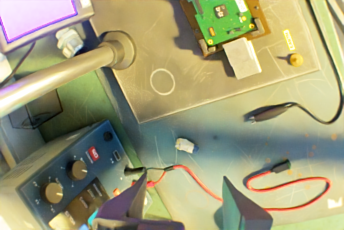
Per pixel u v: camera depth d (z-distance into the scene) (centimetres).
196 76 30.1
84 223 30.6
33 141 48.3
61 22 20.8
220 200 37.9
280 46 24.8
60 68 22.5
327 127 27.4
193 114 34.2
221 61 28.1
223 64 28.2
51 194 26.4
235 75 28.2
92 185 33.6
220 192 37.8
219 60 28.2
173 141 37.2
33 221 26.6
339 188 29.6
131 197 18.5
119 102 38.2
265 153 32.3
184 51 29.3
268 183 33.9
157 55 30.9
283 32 24.1
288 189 33.0
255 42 25.7
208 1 24.3
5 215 32.1
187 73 30.4
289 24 23.4
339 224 31.9
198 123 34.4
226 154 34.7
